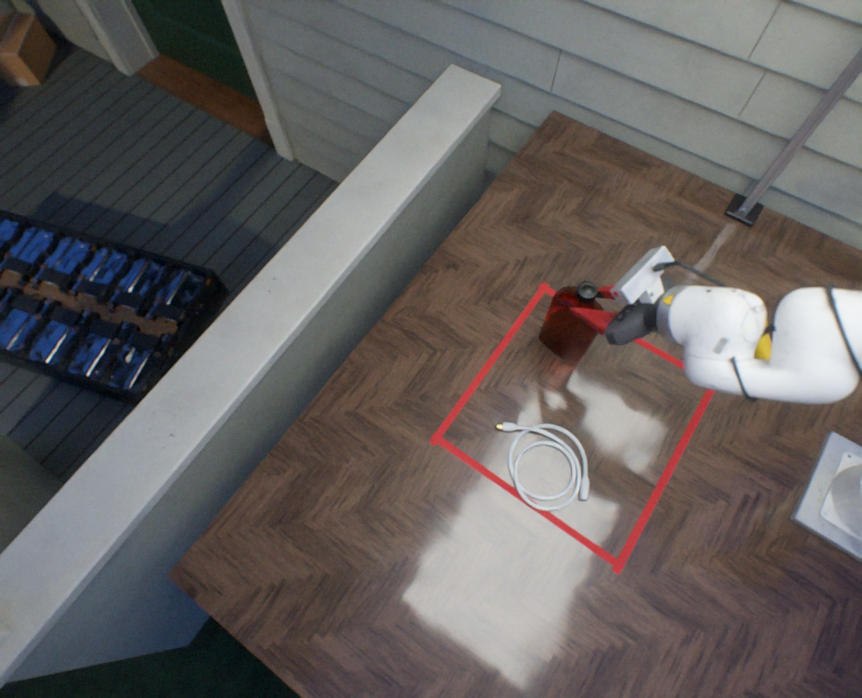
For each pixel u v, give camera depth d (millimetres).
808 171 1094
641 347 1025
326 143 2060
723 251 1106
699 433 955
